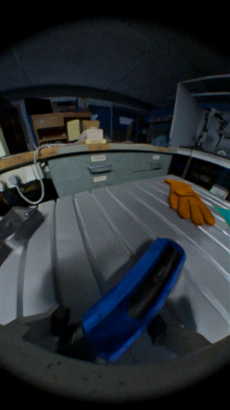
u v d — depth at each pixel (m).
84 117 1.315
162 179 0.357
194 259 0.102
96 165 0.389
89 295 0.077
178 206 0.188
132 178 0.538
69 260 0.107
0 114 0.167
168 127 1.969
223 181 1.337
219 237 0.124
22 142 0.370
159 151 0.493
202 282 0.076
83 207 0.198
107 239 0.134
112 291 0.060
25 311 0.054
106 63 0.936
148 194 0.247
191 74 0.722
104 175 0.439
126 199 0.225
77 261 0.106
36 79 0.980
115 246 0.125
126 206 0.202
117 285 0.064
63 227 0.151
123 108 3.437
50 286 0.080
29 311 0.055
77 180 0.388
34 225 0.137
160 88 1.641
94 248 0.122
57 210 0.189
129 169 0.489
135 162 0.479
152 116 2.059
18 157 0.216
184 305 0.063
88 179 0.411
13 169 0.244
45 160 0.291
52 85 1.379
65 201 0.218
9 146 0.251
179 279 0.085
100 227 0.153
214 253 0.103
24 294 0.066
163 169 0.633
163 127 2.090
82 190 0.429
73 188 0.400
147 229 0.154
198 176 1.545
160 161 0.568
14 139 0.287
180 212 0.168
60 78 1.200
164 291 0.051
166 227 0.152
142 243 0.128
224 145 0.882
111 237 0.137
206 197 0.251
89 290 0.081
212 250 0.107
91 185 0.437
